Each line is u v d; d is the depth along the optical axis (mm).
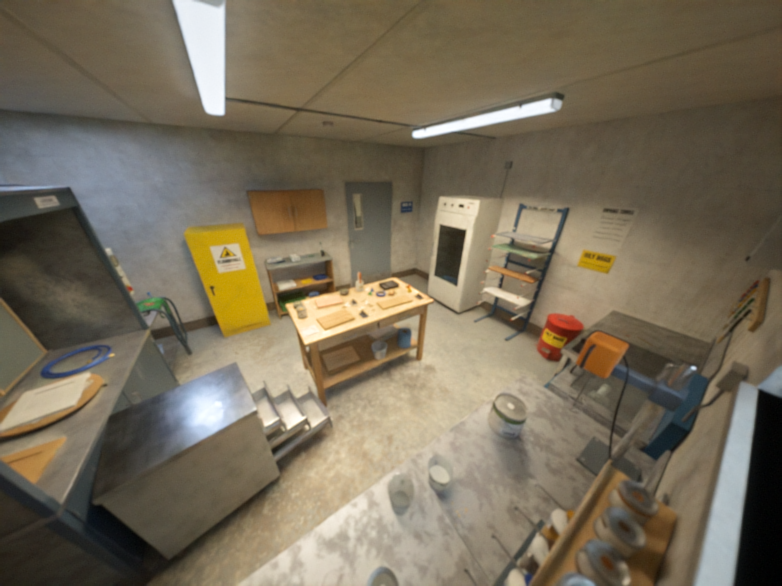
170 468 1137
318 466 1822
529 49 1013
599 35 912
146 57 1099
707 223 1909
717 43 956
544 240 2718
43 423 1206
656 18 813
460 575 753
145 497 1105
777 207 1648
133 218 2653
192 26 726
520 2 743
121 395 1482
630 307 2429
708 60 1099
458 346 3129
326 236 3960
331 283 4083
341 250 4214
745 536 413
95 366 1624
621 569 491
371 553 796
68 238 1592
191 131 2630
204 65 980
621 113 1994
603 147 2316
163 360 2171
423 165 4431
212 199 2962
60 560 1028
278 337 3285
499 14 798
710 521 431
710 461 666
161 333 3232
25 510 857
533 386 1438
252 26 869
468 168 3638
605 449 1092
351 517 880
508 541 824
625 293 2436
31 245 1520
